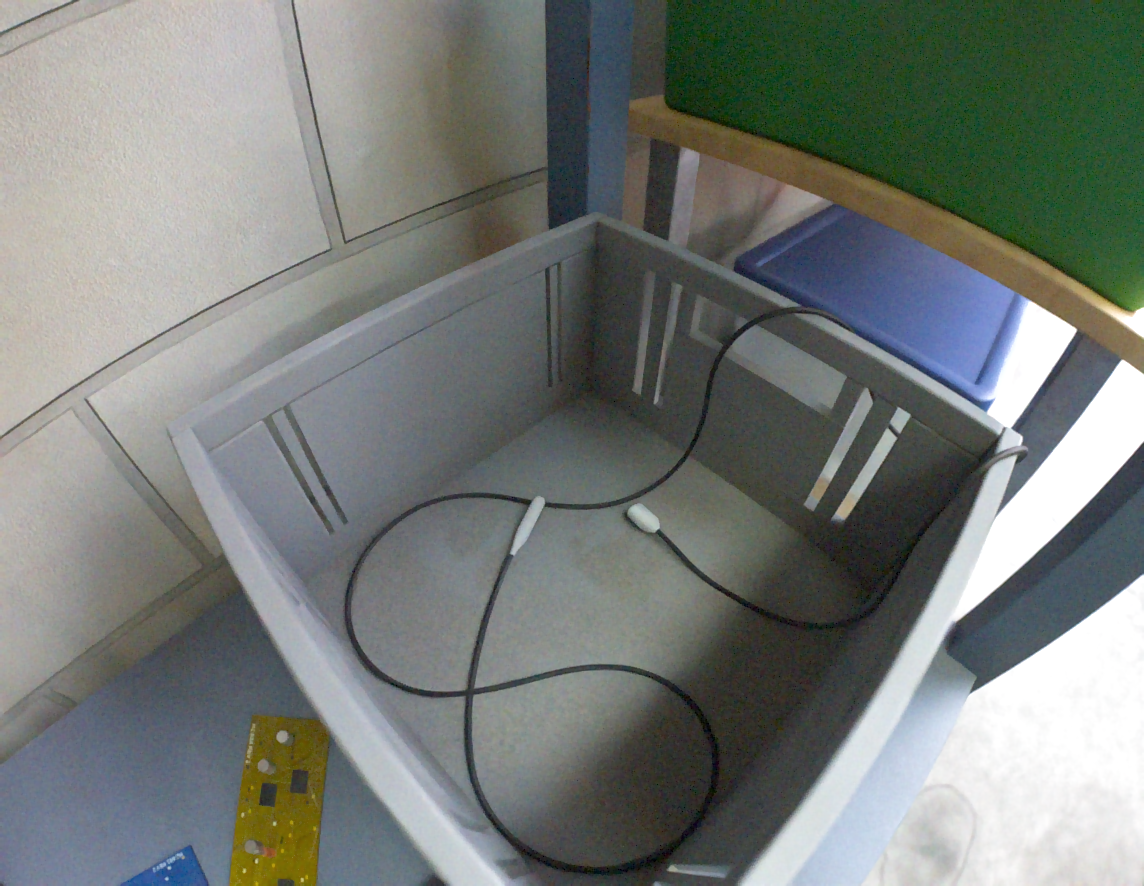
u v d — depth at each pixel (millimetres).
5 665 280
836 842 247
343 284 364
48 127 171
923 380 248
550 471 410
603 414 450
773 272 542
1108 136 180
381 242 367
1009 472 208
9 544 256
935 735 283
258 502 280
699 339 349
